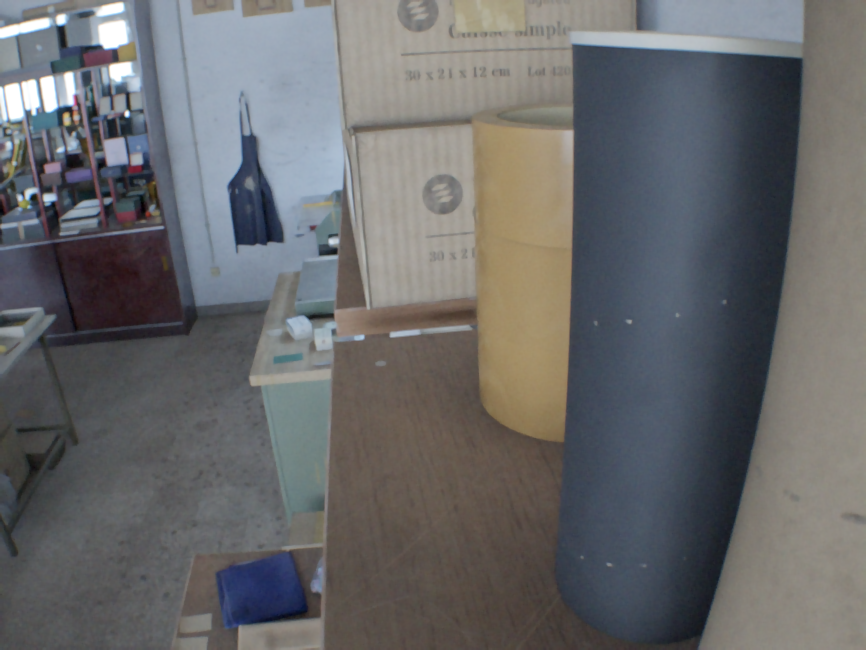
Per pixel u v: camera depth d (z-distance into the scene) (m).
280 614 1.361
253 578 1.471
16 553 2.700
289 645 1.270
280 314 2.874
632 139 0.150
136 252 4.553
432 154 0.439
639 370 0.170
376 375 0.389
